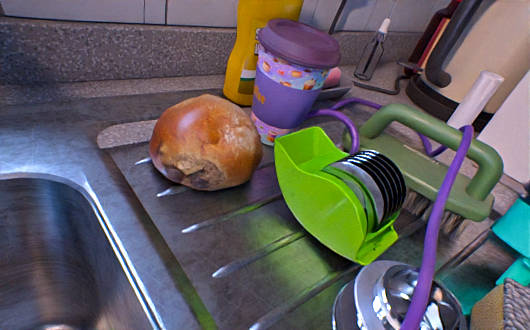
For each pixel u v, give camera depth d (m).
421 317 0.163
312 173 0.259
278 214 0.296
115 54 0.380
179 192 0.287
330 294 0.245
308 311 0.230
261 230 0.276
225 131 0.280
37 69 0.344
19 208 0.270
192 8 0.413
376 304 0.185
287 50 0.297
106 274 0.259
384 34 0.565
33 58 0.336
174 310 0.202
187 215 0.270
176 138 0.269
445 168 0.349
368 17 0.625
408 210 0.348
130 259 0.221
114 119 0.335
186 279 0.225
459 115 0.463
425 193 0.320
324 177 0.250
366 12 0.613
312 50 0.296
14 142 0.278
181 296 0.210
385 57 0.723
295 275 0.250
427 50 0.653
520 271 0.278
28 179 0.259
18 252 0.294
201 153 0.269
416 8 0.700
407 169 0.329
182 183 0.285
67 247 0.302
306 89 0.324
